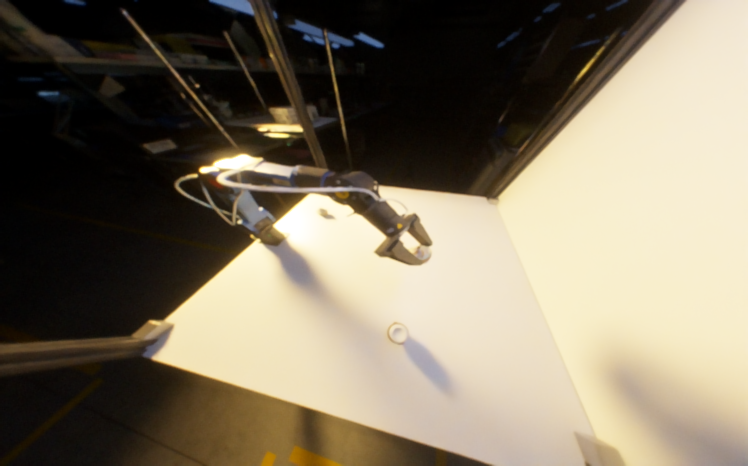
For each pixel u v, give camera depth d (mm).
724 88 248
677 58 307
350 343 384
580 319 353
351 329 405
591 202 390
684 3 317
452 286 493
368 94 6635
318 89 2811
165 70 1039
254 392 870
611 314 307
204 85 1397
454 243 624
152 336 372
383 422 296
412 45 5222
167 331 397
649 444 234
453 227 691
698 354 216
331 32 2013
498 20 4477
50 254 1514
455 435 286
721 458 187
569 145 490
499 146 1312
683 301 236
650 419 239
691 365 219
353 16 4972
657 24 340
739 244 208
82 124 3203
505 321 424
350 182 220
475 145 2204
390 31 3865
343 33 5330
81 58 790
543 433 289
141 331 369
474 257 576
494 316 432
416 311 439
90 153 1500
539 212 538
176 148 1135
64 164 3012
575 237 406
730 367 195
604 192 369
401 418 300
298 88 587
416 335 398
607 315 312
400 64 5664
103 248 1574
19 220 1856
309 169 246
